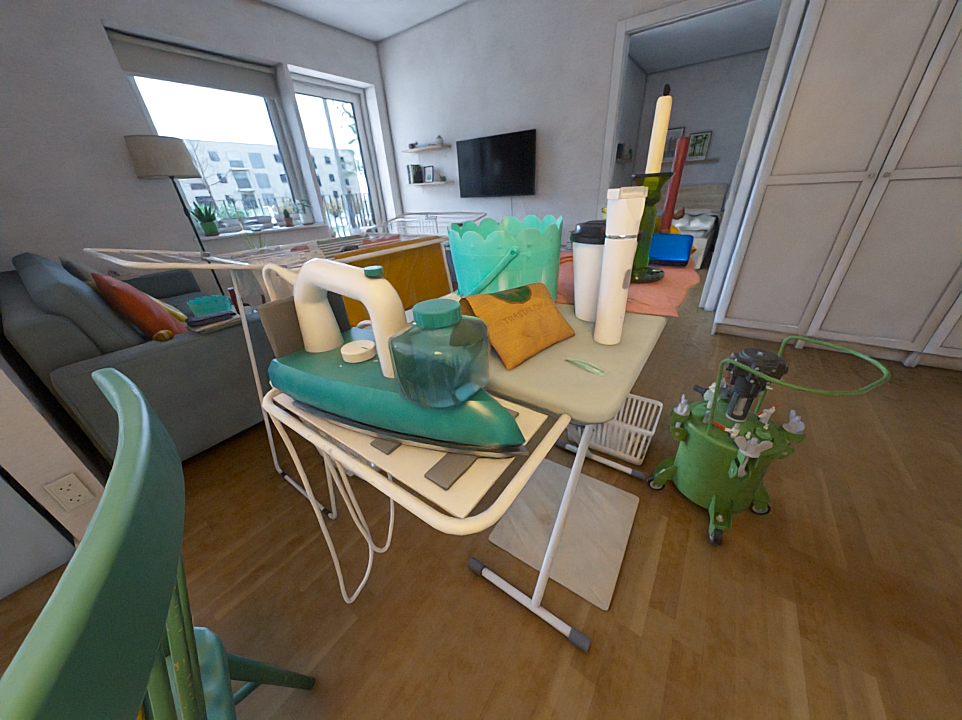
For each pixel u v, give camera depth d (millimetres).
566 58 2725
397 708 746
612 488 1248
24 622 940
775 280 2097
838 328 2019
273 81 3156
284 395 356
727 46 4321
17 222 2093
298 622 907
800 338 933
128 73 2419
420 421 259
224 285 3056
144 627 188
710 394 1059
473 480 239
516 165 3260
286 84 3102
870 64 1572
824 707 715
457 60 3243
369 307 260
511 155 3248
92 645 155
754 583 939
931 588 906
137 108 2385
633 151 5656
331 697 768
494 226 596
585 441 921
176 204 2668
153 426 297
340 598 956
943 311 1745
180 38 2482
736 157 5053
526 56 2886
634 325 442
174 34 2447
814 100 1713
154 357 1171
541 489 1260
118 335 1193
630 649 820
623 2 2390
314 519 1196
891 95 1573
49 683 135
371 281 258
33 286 1099
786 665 779
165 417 1234
